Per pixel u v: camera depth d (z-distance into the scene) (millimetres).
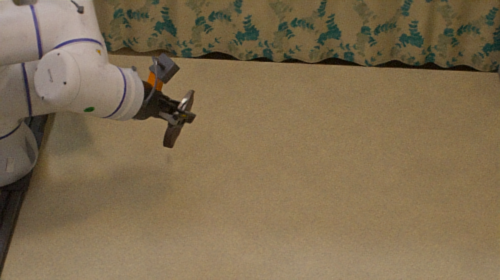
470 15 2662
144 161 2443
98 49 1949
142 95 2009
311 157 2468
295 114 2585
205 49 2753
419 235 2287
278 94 2643
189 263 2209
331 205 2350
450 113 2604
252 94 2640
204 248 2242
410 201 2366
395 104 2625
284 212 2329
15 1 2678
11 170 2289
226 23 2707
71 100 1887
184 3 2647
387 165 2454
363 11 2648
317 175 2422
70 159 2442
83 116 2559
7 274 2173
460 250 2257
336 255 2237
